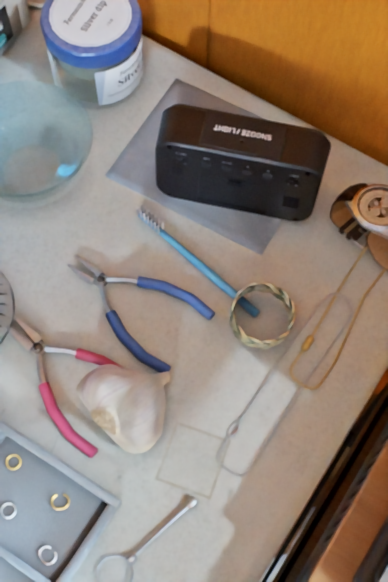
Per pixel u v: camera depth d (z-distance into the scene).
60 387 0.616
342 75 0.666
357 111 0.691
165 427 0.604
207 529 0.574
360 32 0.617
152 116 0.716
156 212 0.679
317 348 0.631
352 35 0.624
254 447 0.599
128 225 0.674
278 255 0.664
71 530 0.568
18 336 0.625
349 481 0.888
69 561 0.560
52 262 0.659
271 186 0.635
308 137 0.618
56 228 0.672
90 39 0.658
